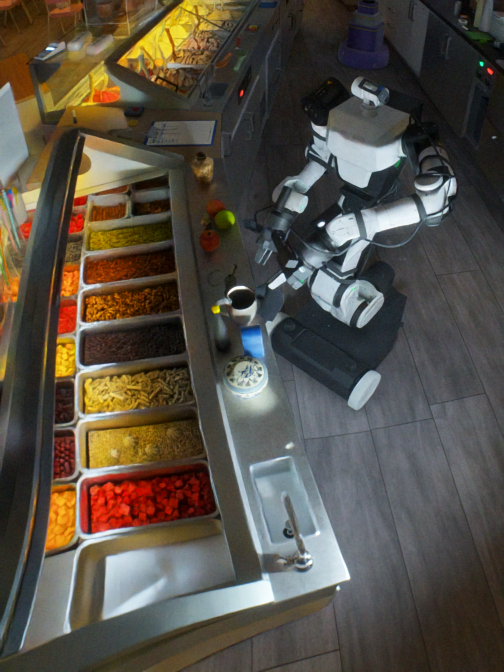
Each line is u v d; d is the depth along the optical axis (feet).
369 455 6.167
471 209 10.982
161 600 2.509
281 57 14.789
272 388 3.892
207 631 2.487
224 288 4.781
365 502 5.549
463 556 4.876
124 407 3.843
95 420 3.594
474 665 3.983
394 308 7.812
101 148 5.824
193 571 2.940
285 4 14.854
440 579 4.640
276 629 4.141
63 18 21.337
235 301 4.469
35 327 3.170
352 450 6.224
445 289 8.936
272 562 2.641
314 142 6.245
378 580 4.632
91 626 1.888
